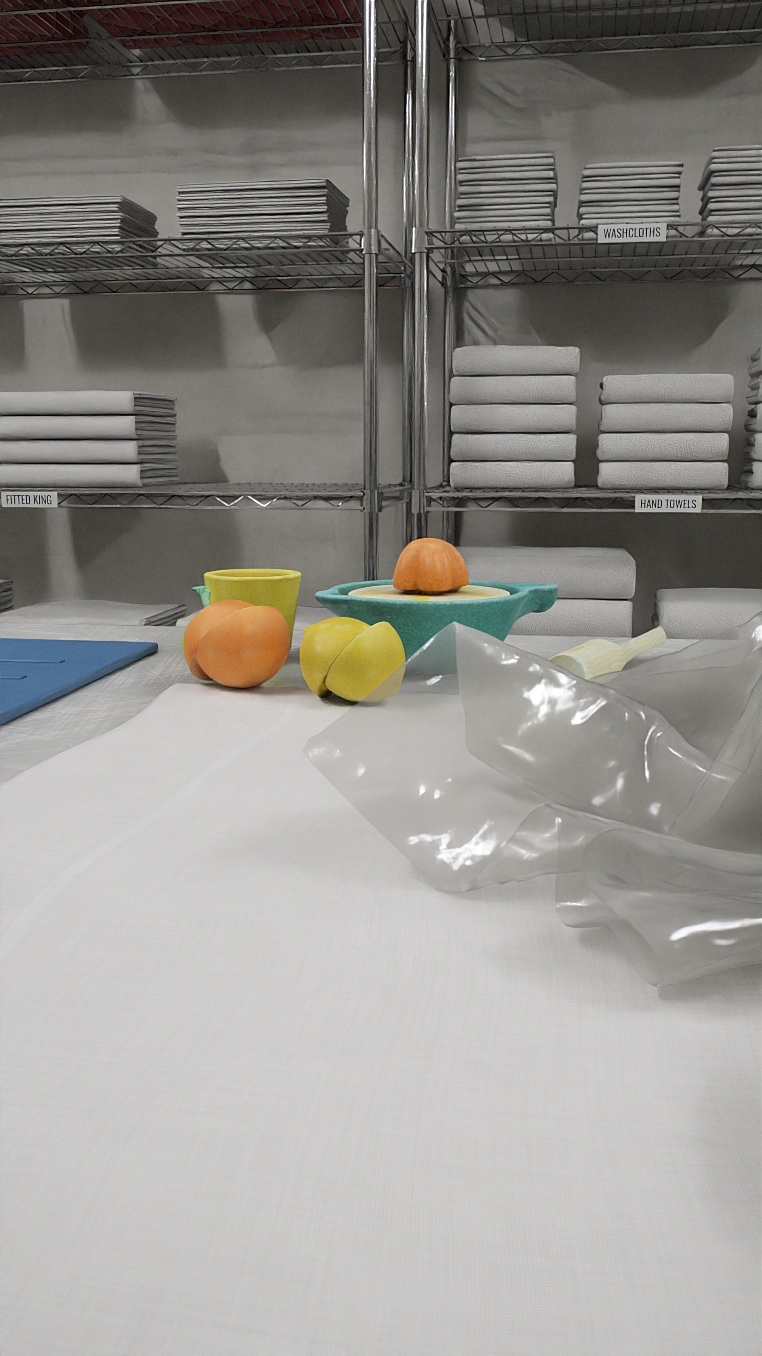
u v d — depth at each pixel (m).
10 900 0.349
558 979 0.297
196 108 2.316
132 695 0.641
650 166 1.914
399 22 2.080
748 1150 0.225
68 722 0.579
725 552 2.307
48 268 2.261
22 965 0.306
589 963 0.307
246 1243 0.199
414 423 1.911
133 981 0.296
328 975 0.300
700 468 1.974
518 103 2.220
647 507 1.859
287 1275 0.191
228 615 0.640
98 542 2.510
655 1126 0.233
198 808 0.438
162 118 2.330
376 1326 0.180
